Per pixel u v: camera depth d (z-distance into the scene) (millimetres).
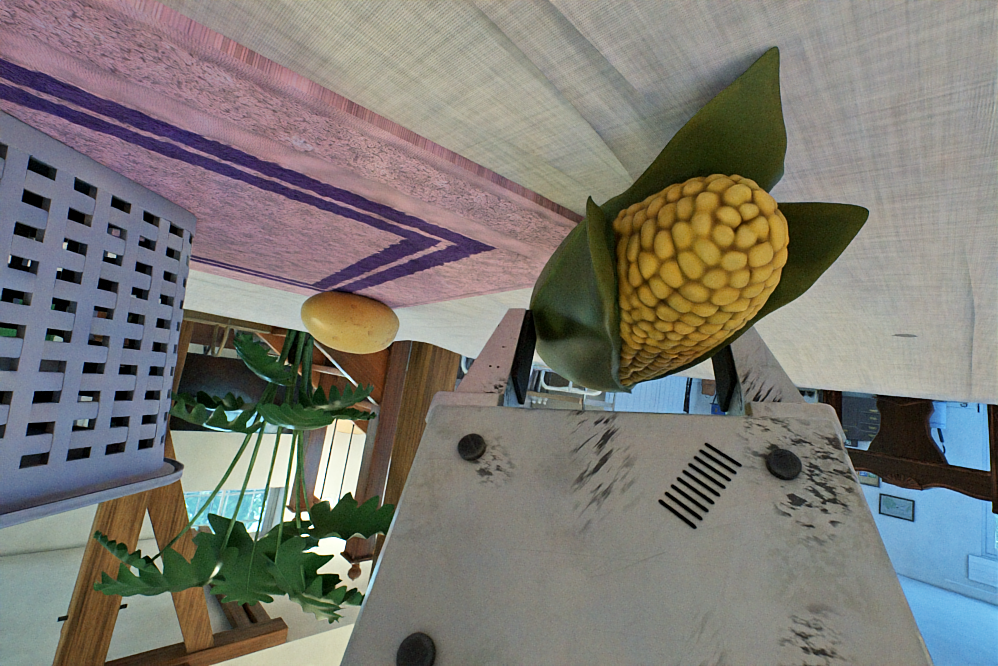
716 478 85
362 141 133
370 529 1694
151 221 251
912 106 90
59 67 119
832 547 74
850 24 75
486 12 84
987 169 105
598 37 86
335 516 1777
